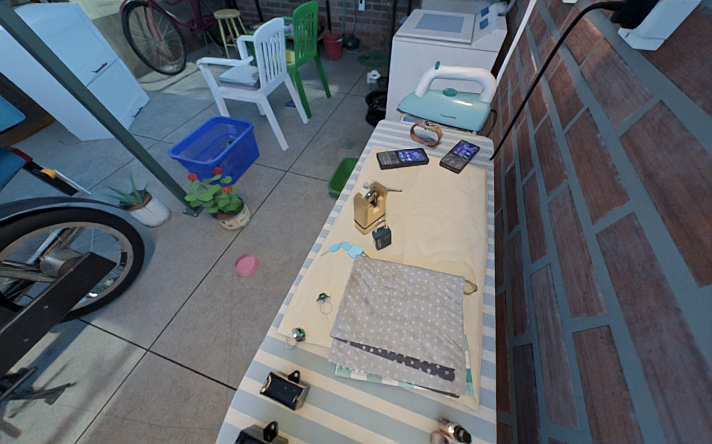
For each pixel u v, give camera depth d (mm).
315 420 276
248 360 1055
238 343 1096
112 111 2005
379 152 554
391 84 1301
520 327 425
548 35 666
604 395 247
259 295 1232
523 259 480
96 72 1863
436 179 520
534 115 614
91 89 1842
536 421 328
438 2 1489
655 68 298
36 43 790
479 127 648
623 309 254
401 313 334
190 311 1181
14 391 891
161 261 1345
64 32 1710
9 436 899
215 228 1486
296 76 1988
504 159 747
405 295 349
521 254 490
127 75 2219
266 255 1373
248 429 251
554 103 531
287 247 1407
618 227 286
